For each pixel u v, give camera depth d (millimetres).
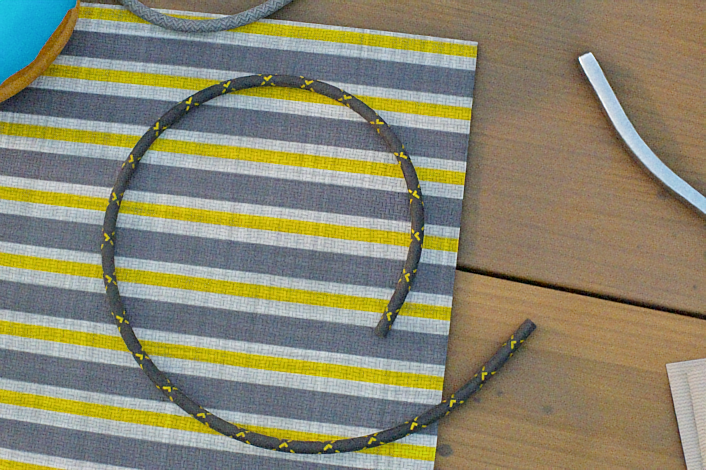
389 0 500
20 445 455
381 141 483
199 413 452
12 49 459
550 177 481
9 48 458
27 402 459
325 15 498
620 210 478
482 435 457
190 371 461
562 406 459
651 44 494
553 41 495
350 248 472
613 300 477
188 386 460
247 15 490
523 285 471
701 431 452
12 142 484
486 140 485
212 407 458
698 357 463
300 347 463
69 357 463
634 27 496
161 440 455
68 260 472
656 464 453
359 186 478
